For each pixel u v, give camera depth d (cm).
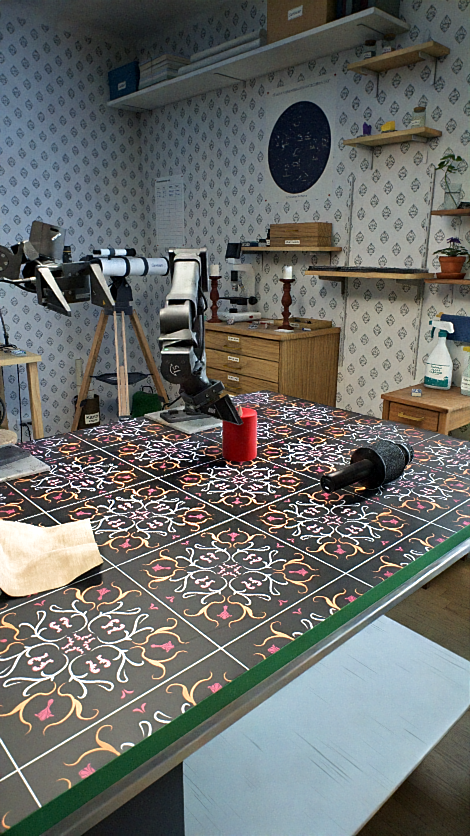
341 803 108.7
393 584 80.3
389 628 159.7
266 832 103.2
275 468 118.2
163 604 72.3
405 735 124.2
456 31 206.6
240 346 264.7
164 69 294.0
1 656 62.8
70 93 323.2
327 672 142.7
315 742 122.3
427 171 224.5
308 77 257.3
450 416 201.9
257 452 127.6
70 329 354.1
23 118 308.9
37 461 118.7
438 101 216.2
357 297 260.1
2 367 326.5
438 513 98.4
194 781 113.0
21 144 311.1
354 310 262.7
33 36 303.6
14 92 303.1
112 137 345.9
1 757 50.3
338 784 112.6
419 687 138.0
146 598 73.5
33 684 58.8
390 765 116.9
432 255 229.6
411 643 153.6
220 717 61.9
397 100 228.2
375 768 116.2
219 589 75.6
